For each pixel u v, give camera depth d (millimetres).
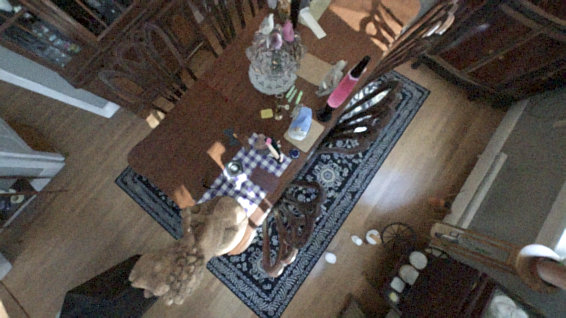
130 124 1777
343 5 1006
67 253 1568
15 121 1701
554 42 1058
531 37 1093
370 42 953
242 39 994
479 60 1344
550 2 956
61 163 1700
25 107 1870
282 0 954
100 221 1607
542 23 1023
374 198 1536
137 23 1225
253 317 1408
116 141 1749
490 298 729
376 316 1281
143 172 874
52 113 1842
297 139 866
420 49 699
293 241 606
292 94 899
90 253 1559
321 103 900
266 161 855
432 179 1544
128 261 1390
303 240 570
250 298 1430
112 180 1675
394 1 996
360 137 699
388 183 1555
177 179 860
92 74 1186
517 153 1329
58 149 1761
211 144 886
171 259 315
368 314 1202
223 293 1451
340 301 1402
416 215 1495
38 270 1552
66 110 1841
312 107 898
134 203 1624
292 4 856
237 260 1488
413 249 1207
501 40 1186
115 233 1581
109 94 1354
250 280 1455
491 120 1618
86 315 982
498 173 1353
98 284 1102
